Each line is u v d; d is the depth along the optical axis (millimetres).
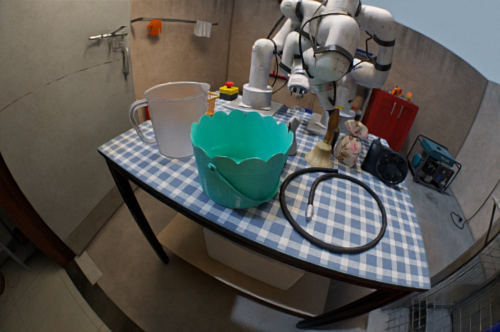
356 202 374
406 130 1816
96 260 753
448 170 1547
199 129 349
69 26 402
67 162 640
